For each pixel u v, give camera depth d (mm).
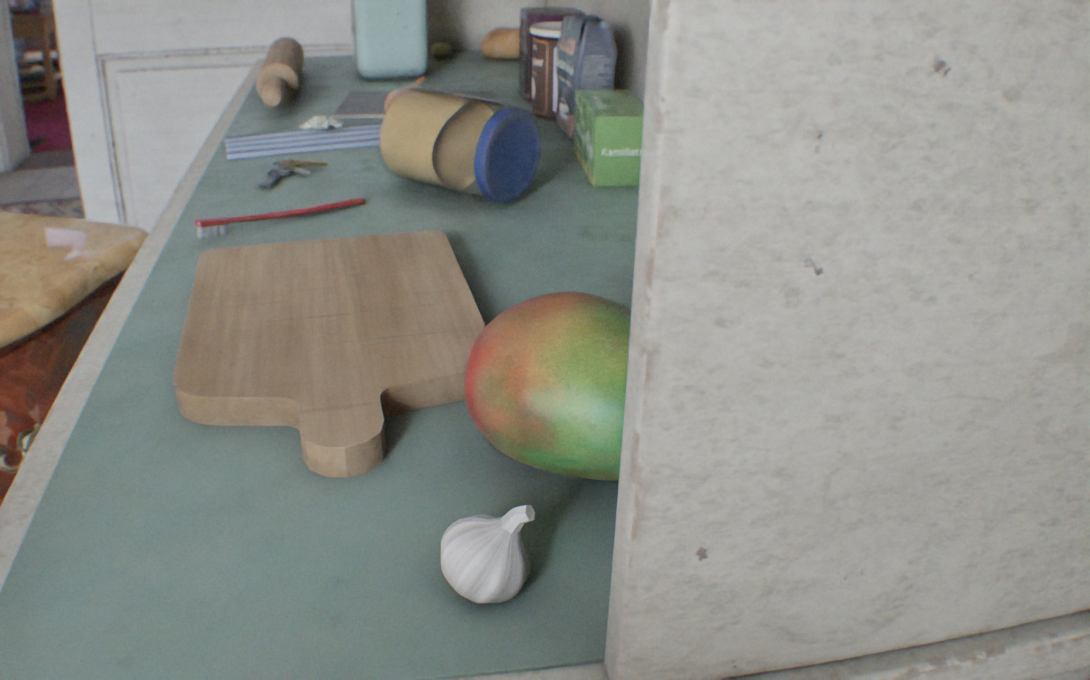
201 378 519
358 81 1365
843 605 343
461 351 553
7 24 3951
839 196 261
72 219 1108
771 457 302
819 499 314
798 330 280
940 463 317
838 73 244
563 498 456
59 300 913
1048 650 366
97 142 2211
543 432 429
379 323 585
